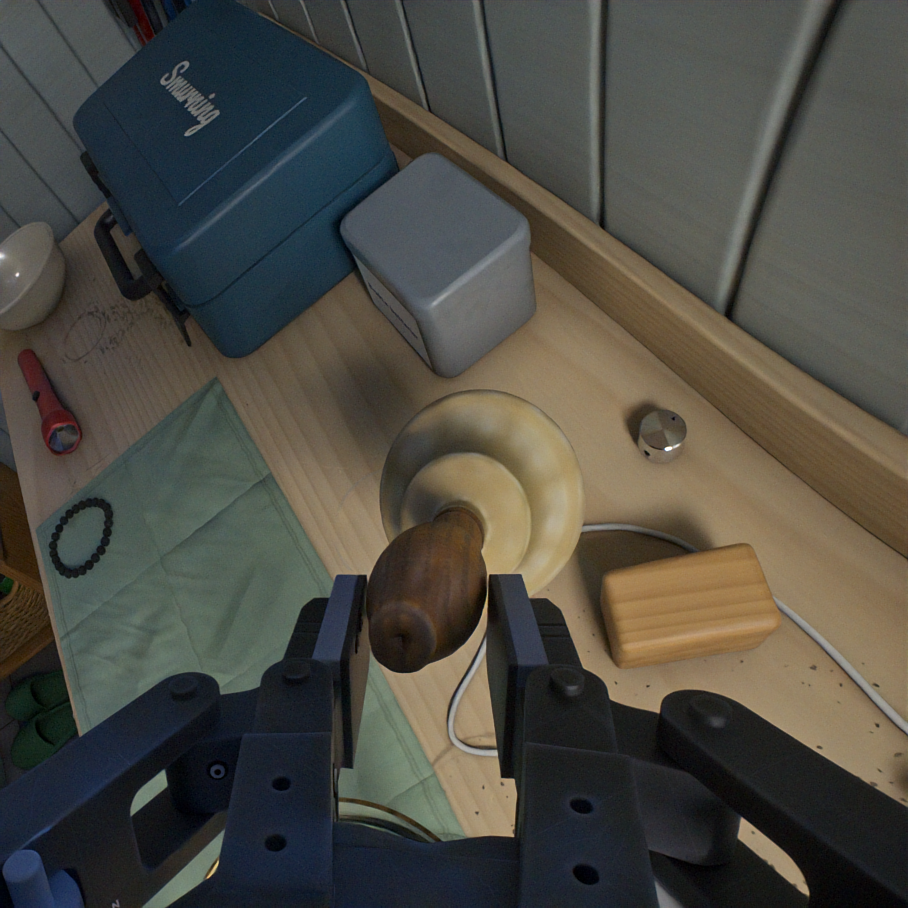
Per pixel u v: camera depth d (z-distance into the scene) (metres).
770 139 0.228
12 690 1.688
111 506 0.546
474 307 0.378
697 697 0.079
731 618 0.258
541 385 0.391
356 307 0.493
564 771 0.067
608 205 0.339
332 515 0.436
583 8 0.268
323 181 0.437
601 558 0.336
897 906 0.054
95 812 0.084
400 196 0.406
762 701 0.274
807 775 0.067
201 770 0.101
